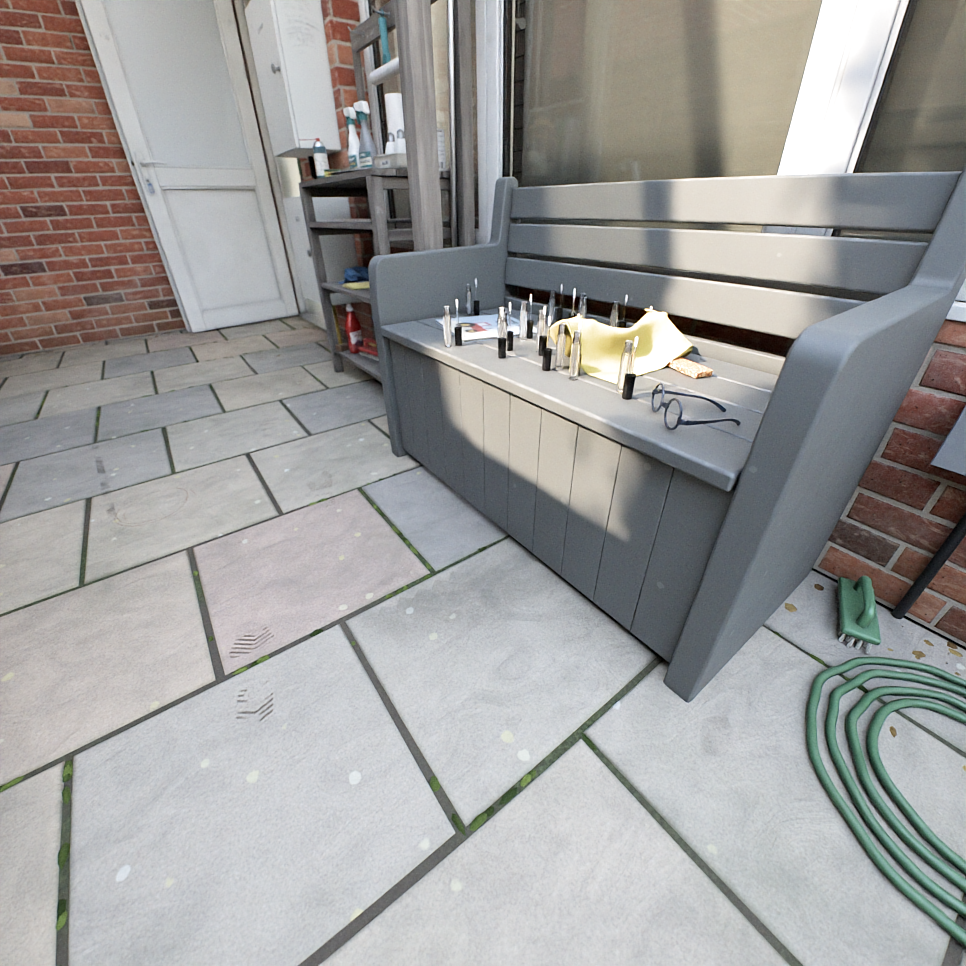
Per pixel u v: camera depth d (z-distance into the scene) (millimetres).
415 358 1157
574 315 1139
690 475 601
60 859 540
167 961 466
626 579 778
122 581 976
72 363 2466
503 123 1352
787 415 459
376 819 591
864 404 546
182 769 641
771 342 913
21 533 1124
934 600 827
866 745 655
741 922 494
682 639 689
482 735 688
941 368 712
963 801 591
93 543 1090
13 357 2607
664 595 716
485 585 966
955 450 670
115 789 615
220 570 1009
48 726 691
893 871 516
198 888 523
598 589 854
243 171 2840
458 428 1095
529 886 529
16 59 2144
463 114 1313
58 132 2358
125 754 657
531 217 1248
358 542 1095
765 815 587
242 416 1776
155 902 510
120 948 473
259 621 884
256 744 675
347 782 631
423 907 512
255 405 1883
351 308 1982
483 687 759
